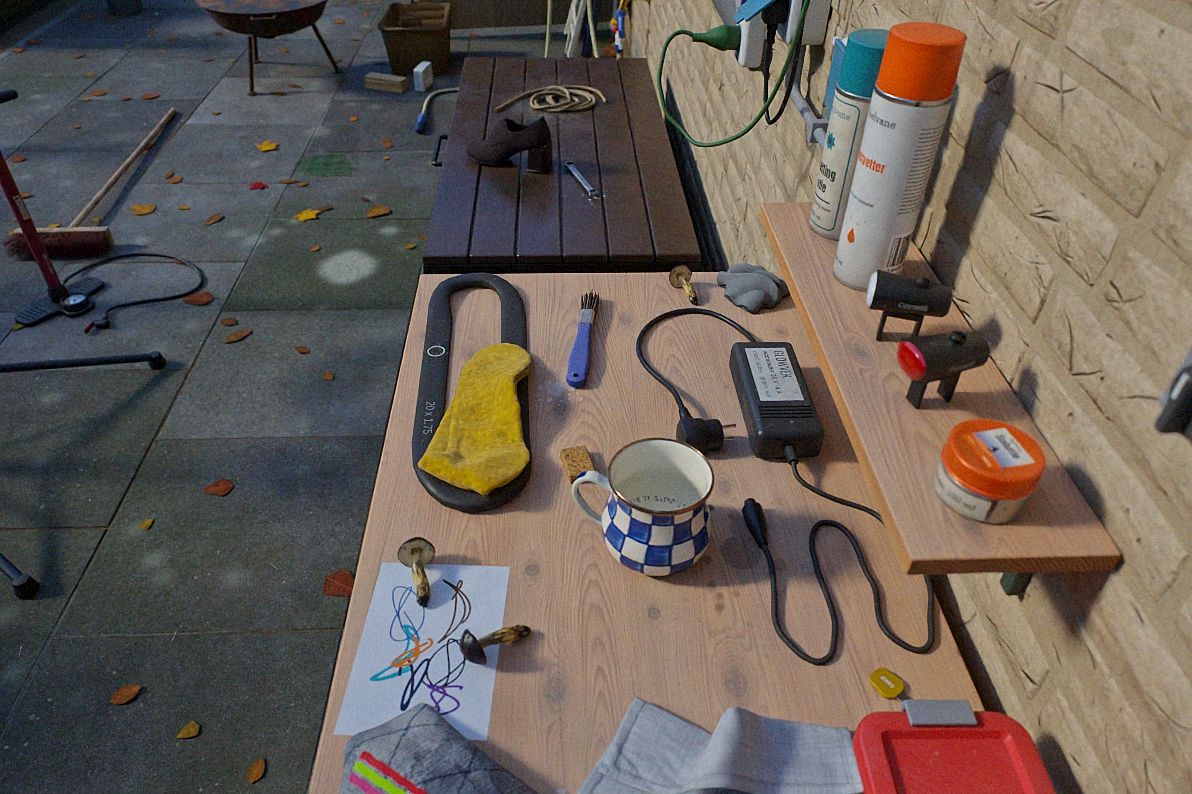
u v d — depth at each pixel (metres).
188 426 2.245
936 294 0.714
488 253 1.802
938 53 0.679
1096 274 0.604
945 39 0.682
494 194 2.013
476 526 0.866
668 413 1.007
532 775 0.668
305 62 4.431
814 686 0.733
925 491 0.618
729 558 0.840
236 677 1.680
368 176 3.413
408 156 3.566
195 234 3.026
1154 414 0.547
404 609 0.786
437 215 1.928
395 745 0.637
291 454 2.169
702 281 1.236
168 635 1.753
